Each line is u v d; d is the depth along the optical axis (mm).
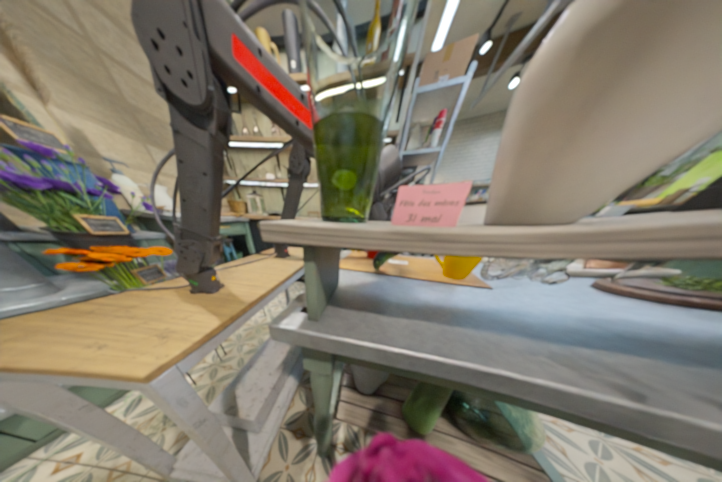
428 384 508
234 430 607
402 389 741
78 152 1196
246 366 729
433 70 1416
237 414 564
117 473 652
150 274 872
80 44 1238
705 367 237
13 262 797
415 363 225
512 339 254
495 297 382
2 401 304
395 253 430
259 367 726
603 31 140
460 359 213
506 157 188
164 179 1523
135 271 818
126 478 639
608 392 192
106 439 401
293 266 633
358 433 725
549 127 160
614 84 141
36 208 821
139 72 1423
